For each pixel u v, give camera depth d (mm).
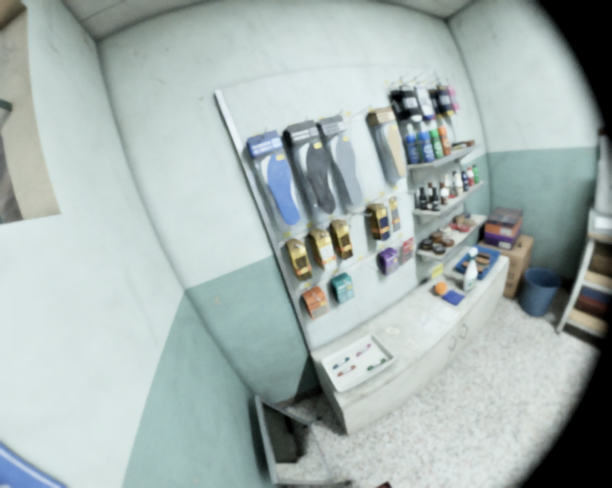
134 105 623
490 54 567
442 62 776
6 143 220
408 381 649
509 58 458
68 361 183
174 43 588
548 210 578
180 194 725
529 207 734
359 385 651
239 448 477
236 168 739
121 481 127
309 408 1002
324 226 814
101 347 259
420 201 829
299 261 729
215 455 351
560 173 432
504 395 403
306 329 905
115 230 457
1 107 180
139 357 343
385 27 684
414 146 744
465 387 599
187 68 625
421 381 691
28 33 169
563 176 415
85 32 418
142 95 619
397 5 653
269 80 666
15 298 144
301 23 639
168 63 607
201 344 698
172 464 225
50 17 224
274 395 1019
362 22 666
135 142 655
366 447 624
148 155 675
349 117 740
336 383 707
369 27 676
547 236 611
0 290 127
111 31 504
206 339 773
